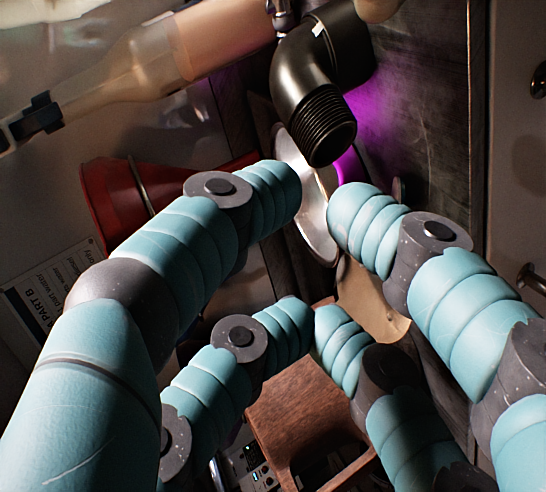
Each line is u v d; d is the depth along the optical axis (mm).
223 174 97
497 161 244
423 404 101
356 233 98
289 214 106
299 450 375
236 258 89
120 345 53
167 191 430
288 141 415
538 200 277
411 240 86
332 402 376
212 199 88
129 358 53
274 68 278
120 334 55
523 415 58
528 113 239
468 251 85
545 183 273
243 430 6682
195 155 547
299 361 388
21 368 548
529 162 257
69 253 526
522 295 315
